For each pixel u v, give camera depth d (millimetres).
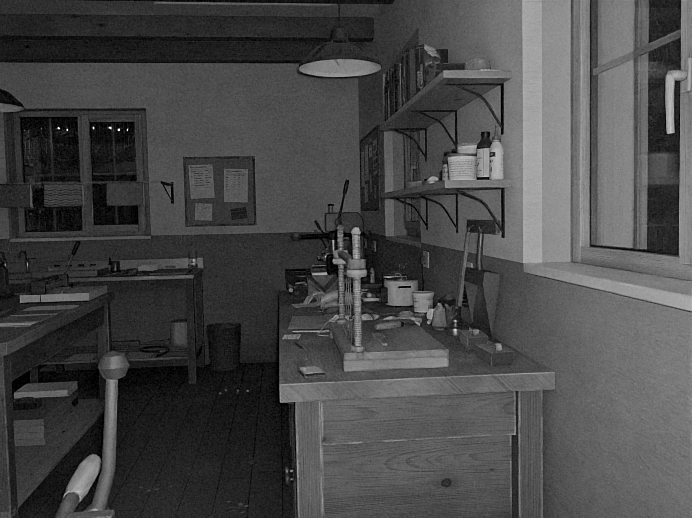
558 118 2059
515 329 2160
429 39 3253
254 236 6095
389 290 3153
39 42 5503
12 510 2630
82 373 5860
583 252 1986
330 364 1985
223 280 6089
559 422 1833
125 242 5979
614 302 1513
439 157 3113
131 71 5899
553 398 1870
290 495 3231
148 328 6044
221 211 6039
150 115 5938
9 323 3019
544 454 1945
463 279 2522
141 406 4802
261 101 6031
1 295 3936
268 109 6042
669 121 1416
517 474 1886
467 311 2712
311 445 1809
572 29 2032
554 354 1855
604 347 1566
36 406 3594
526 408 1866
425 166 3413
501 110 2215
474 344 2162
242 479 3439
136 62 5703
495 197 2324
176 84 5946
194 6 4698
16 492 2673
